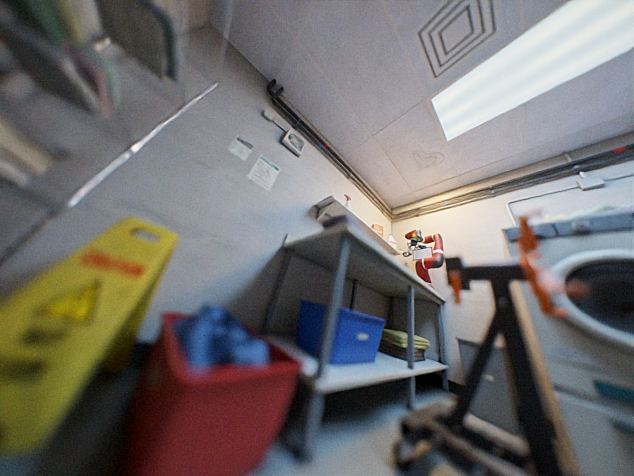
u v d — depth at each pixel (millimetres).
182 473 273
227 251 1013
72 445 322
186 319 528
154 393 361
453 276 703
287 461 430
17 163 442
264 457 401
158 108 908
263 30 1250
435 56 1145
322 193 1739
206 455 303
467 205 1954
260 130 1378
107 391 481
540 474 383
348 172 2074
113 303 460
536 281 508
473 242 1737
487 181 1889
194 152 997
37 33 413
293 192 1477
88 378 505
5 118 348
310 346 847
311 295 1365
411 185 2353
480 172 1878
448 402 1113
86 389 463
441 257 1623
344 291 1640
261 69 1503
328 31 1176
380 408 840
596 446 550
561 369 682
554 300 763
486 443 530
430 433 517
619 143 1209
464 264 736
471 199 1922
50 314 383
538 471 387
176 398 279
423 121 1585
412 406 887
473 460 413
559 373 682
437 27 1019
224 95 1216
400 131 1733
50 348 359
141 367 646
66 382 350
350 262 1205
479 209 1830
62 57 414
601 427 559
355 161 2234
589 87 1061
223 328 570
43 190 587
